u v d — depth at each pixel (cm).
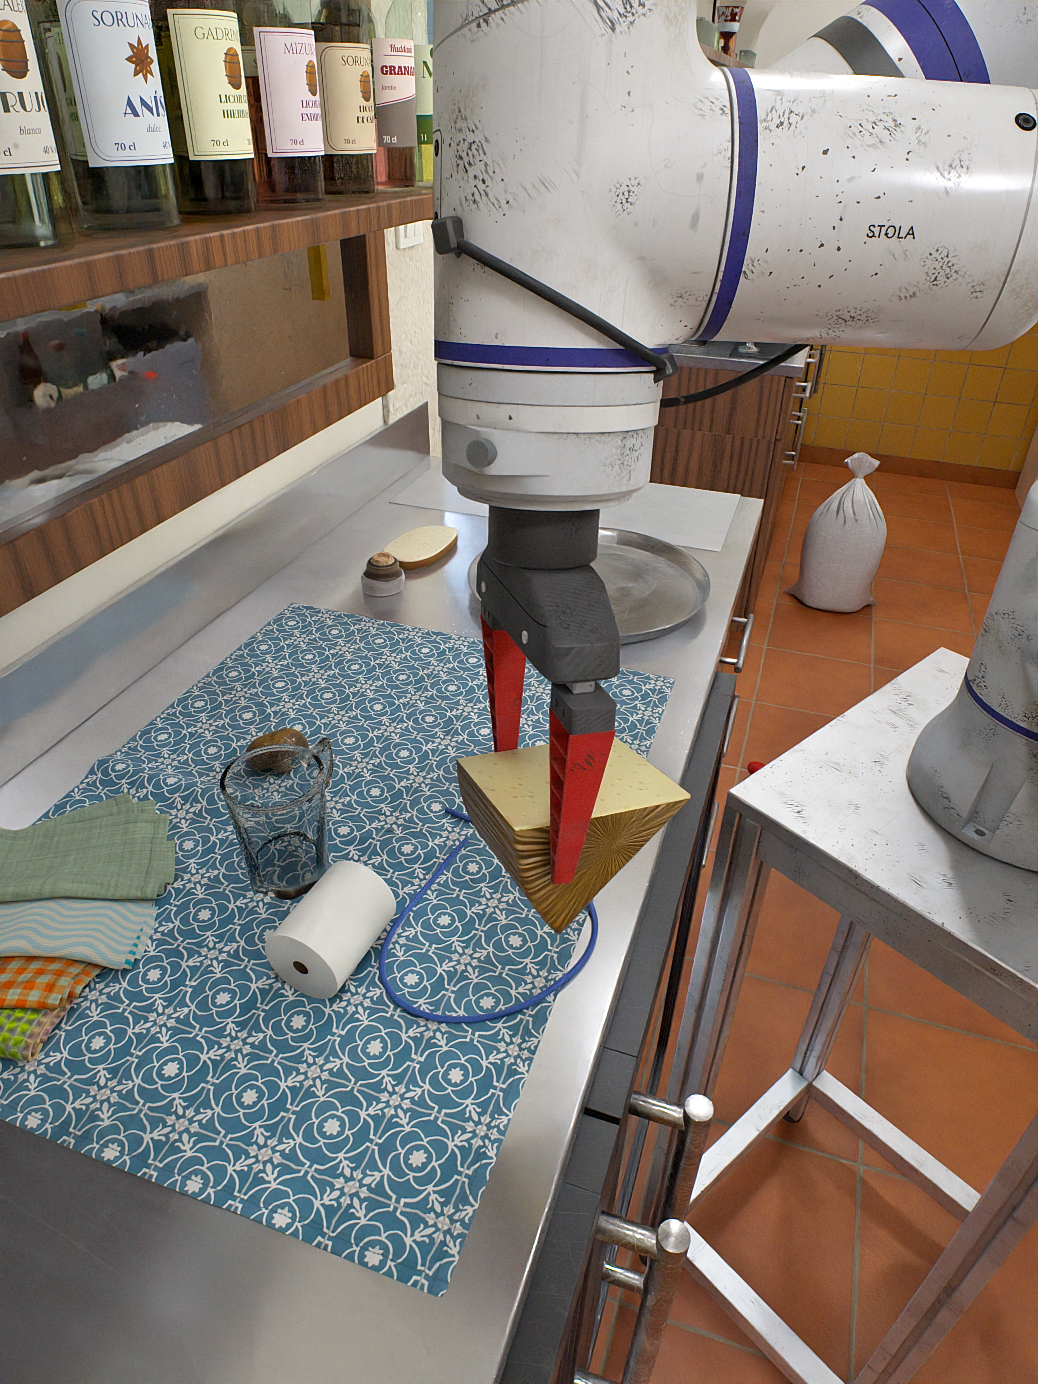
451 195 32.2
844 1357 118.3
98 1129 54.0
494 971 64.6
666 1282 57.4
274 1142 53.6
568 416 33.7
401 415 146.3
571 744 36.5
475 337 33.4
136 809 78.2
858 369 396.4
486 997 62.7
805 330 34.9
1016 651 65.5
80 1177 51.5
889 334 35.1
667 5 29.1
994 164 30.5
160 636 99.2
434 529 128.1
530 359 32.8
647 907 75.2
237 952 65.8
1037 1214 67.3
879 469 416.0
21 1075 56.9
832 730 85.4
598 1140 58.0
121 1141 53.4
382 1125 54.6
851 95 30.7
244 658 100.8
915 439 403.9
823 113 30.3
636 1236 56.8
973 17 39.3
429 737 88.5
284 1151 53.1
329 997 61.4
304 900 62.8
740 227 31.0
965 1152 142.7
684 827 83.6
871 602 301.9
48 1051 58.5
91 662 89.6
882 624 292.0
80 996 62.2
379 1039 59.8
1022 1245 130.3
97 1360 43.7
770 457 235.4
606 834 43.3
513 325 32.4
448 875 72.7
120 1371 43.3
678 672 99.3
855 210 30.8
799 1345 108.1
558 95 29.1
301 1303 46.2
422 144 100.7
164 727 89.5
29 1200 50.3
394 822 77.9
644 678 98.0
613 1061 62.9
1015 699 66.5
